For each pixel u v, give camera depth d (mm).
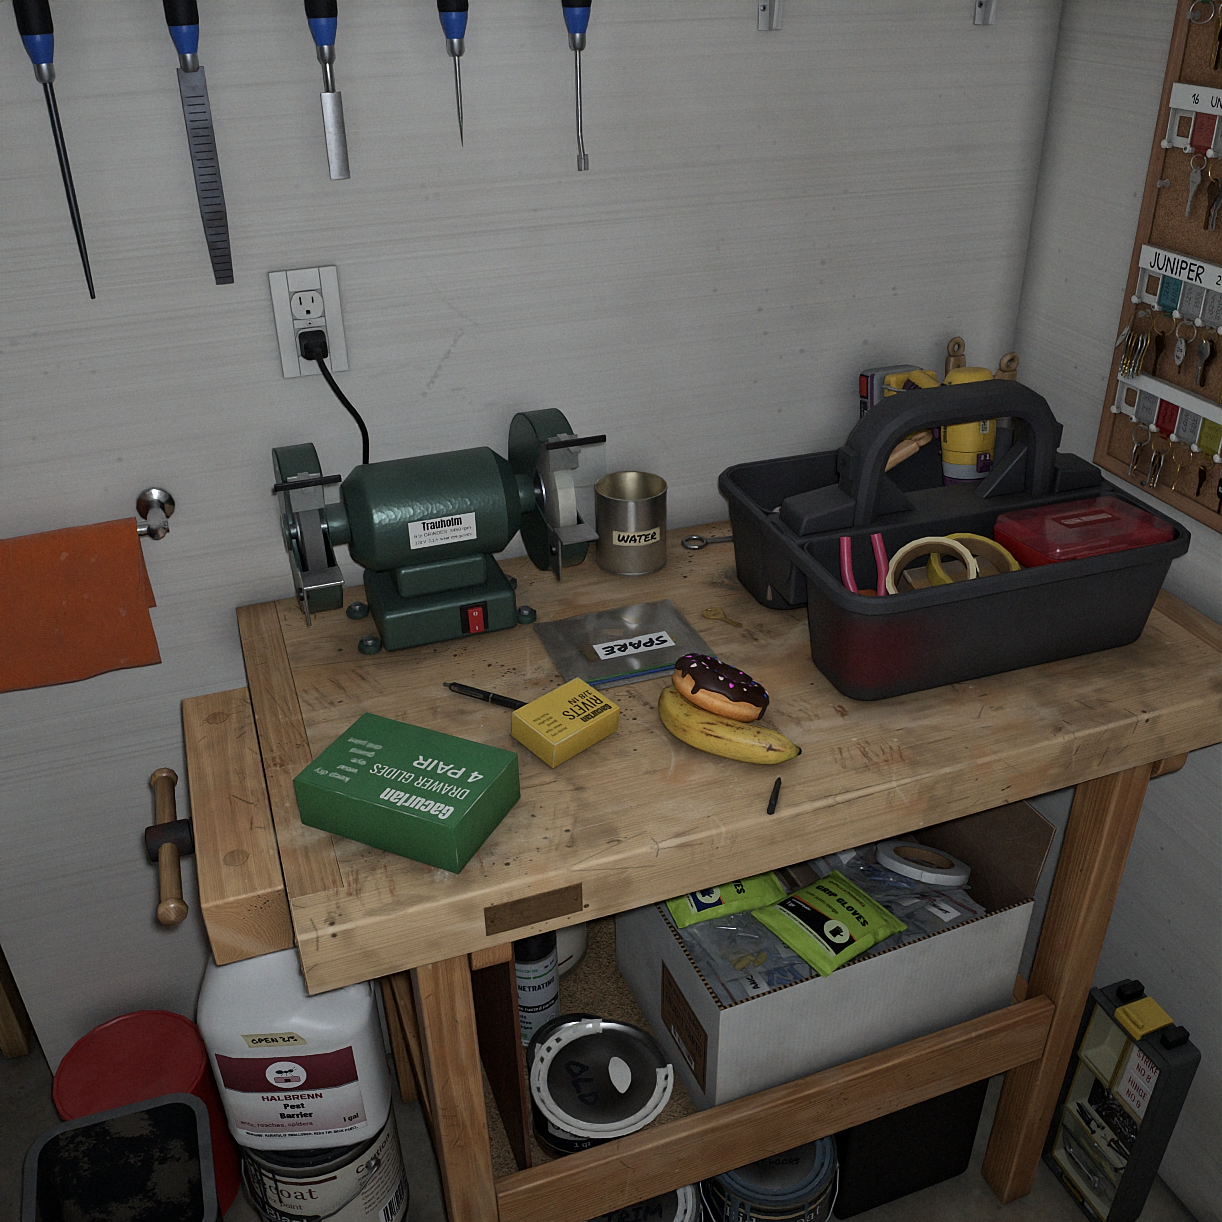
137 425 1234
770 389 1484
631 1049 1259
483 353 1331
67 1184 1395
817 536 1207
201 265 1181
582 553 1278
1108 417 1419
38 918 1474
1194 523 1338
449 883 964
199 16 1076
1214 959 1430
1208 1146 1495
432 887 960
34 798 1394
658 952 1355
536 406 1384
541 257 1301
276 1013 1111
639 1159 1234
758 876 1355
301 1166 1197
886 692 1176
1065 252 1453
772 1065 1280
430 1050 1041
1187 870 1449
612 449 1446
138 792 1440
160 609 1339
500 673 1236
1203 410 1267
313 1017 1122
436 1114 1101
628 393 1418
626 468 1466
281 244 1199
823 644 1197
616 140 1268
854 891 1336
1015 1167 1539
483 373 1342
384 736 1055
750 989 1256
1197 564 1345
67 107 1073
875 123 1362
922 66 1349
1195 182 1221
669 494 1505
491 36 1174
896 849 1453
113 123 1093
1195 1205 1538
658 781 1077
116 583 1226
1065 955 1349
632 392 1419
